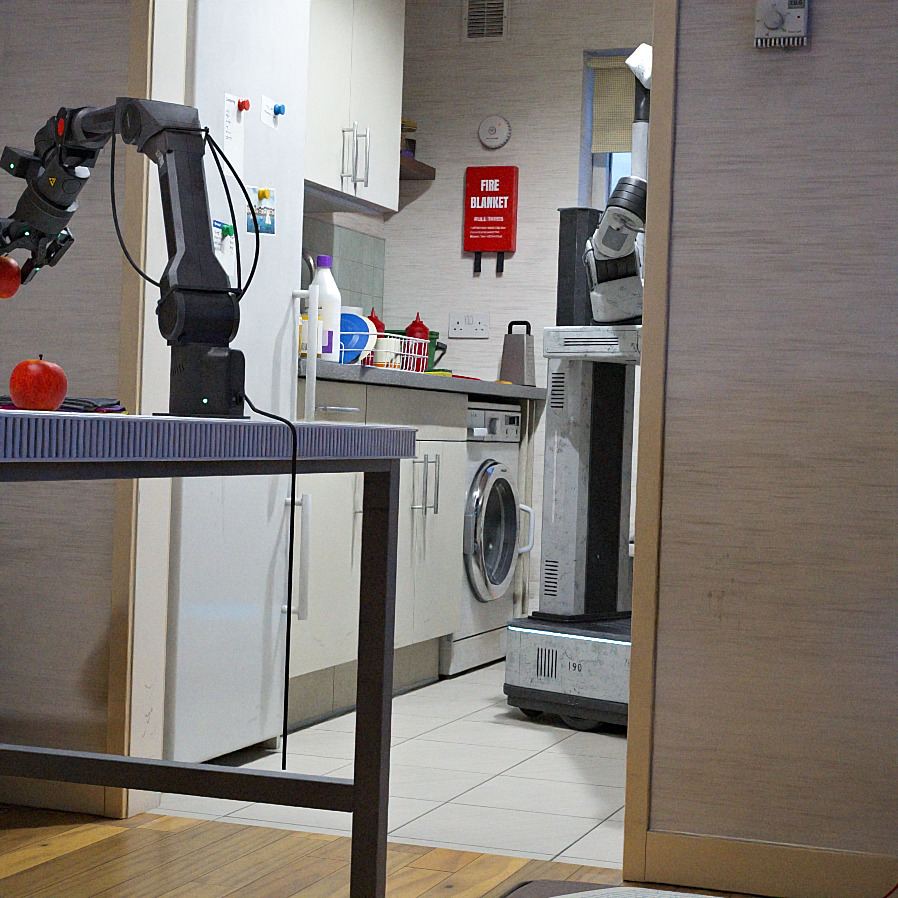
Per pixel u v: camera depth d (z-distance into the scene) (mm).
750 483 2981
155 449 1856
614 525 4837
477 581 5533
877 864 2894
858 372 2921
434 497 5051
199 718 3725
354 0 5099
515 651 4689
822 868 2924
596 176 6150
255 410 2132
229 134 3756
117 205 3392
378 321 5798
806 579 2949
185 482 3631
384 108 5339
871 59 2915
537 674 4637
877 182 2911
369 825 2657
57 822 3328
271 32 3927
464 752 4208
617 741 4432
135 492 3371
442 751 4211
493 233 6066
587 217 4720
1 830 3248
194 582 3683
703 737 3007
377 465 2593
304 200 5279
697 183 3013
